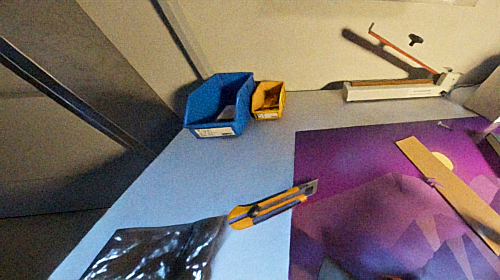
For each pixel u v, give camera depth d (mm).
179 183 306
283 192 288
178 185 303
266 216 256
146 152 549
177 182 308
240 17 459
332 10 484
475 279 207
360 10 495
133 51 472
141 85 527
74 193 695
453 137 441
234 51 523
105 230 237
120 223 246
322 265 187
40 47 313
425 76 731
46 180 599
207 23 455
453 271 214
